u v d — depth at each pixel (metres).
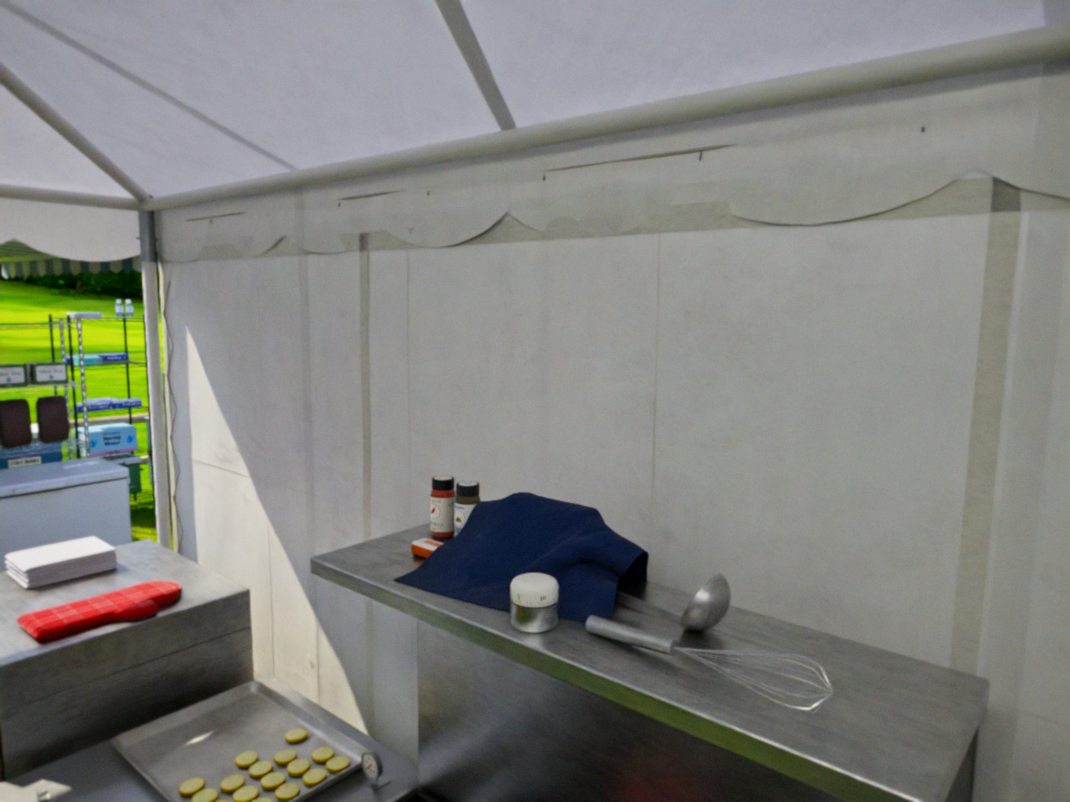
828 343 1.026
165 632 1.712
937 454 0.944
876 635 1.015
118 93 1.586
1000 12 0.822
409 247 1.559
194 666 1.773
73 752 1.583
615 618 0.978
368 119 1.432
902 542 0.981
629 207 1.205
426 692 1.394
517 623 0.935
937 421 0.941
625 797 1.110
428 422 1.575
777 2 0.884
